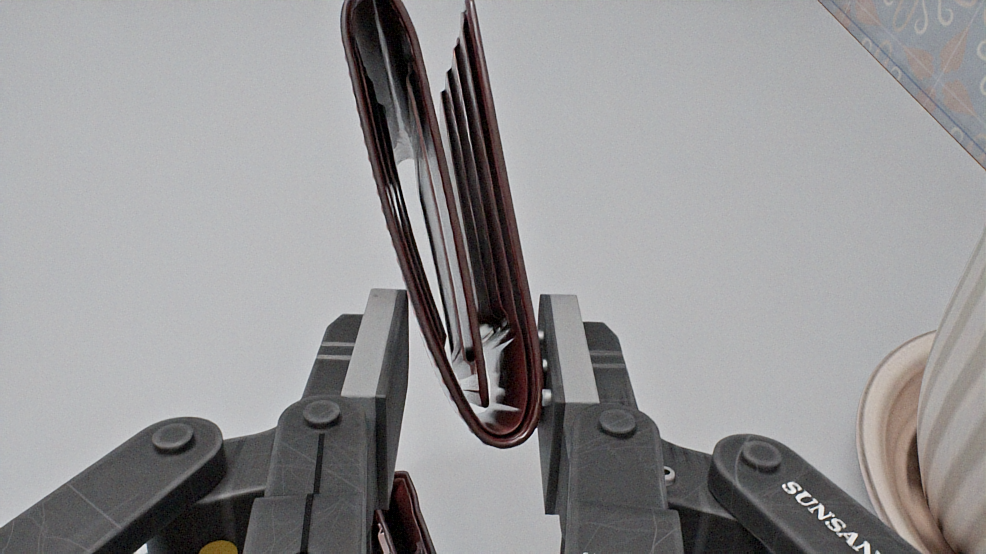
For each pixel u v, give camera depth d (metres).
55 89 0.493
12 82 0.495
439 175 0.141
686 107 0.515
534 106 0.508
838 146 0.496
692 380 0.373
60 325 0.375
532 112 0.503
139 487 0.097
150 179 0.444
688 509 0.105
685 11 0.596
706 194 0.460
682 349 0.384
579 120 0.500
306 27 0.554
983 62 0.480
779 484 0.102
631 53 0.554
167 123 0.477
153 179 0.444
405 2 0.583
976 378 0.254
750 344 0.389
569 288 0.407
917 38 0.526
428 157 0.165
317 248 0.416
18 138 0.461
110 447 0.334
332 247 0.417
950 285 0.422
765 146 0.493
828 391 0.373
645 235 0.435
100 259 0.403
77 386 0.353
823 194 0.466
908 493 0.329
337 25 0.558
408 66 0.151
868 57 0.566
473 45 0.139
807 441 0.354
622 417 0.111
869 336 0.396
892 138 0.505
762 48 0.567
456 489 0.330
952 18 0.497
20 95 0.487
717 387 0.371
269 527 0.085
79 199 0.430
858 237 0.443
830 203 0.461
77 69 0.508
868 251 0.436
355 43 0.144
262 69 0.518
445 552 0.312
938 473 0.290
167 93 0.496
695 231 0.439
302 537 0.084
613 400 0.125
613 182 0.463
